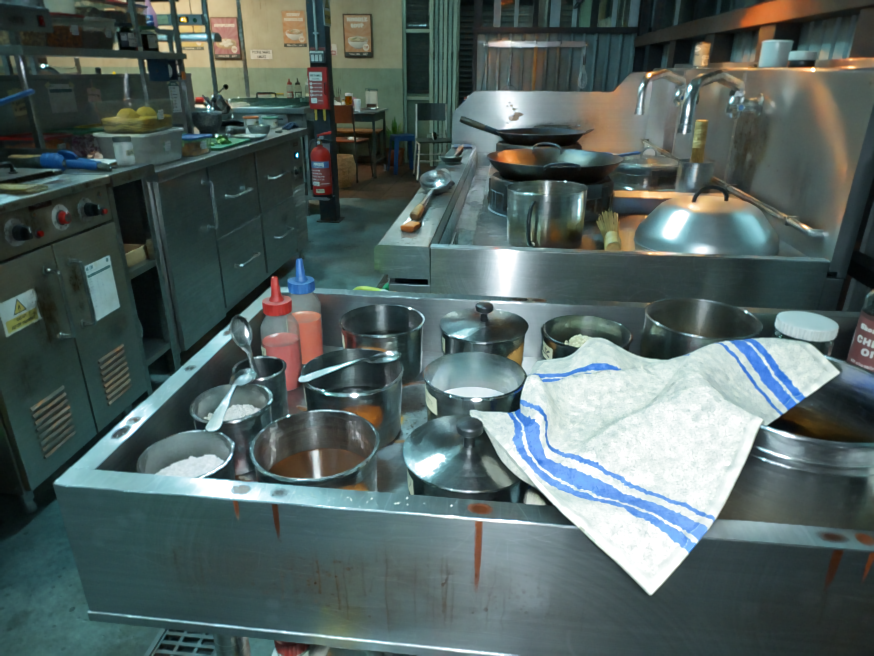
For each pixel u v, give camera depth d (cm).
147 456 62.1
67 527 56.2
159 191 230.2
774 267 142.2
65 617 144.5
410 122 819.5
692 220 152.4
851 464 52.0
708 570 49.8
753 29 246.4
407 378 91.2
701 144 206.1
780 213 161.0
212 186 262.7
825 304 144.3
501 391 82.0
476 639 55.8
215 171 273.9
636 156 243.9
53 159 197.5
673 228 154.5
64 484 54.3
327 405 72.4
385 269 153.4
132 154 212.0
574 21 450.5
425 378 74.8
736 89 180.0
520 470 54.6
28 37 220.9
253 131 333.6
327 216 515.9
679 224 153.9
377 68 791.6
